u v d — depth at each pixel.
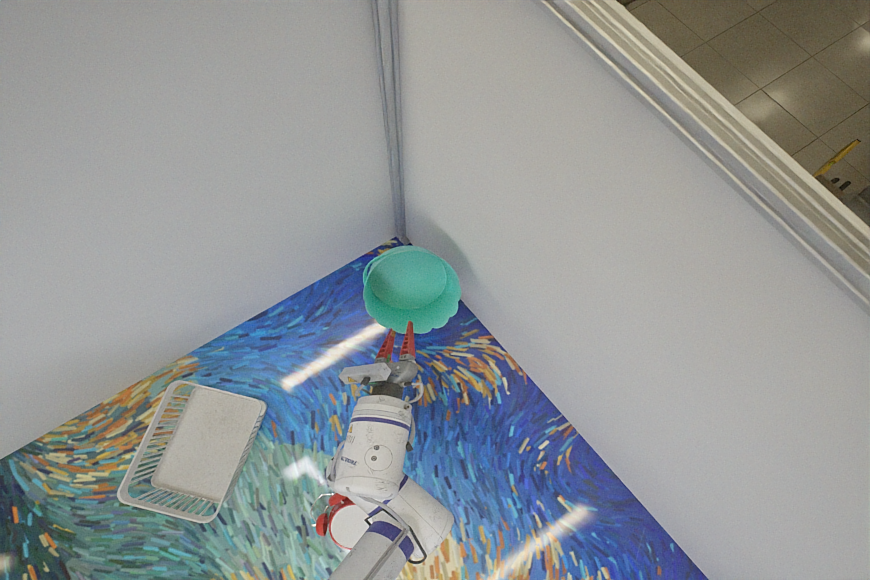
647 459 0.818
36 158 0.409
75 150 0.425
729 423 0.491
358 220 0.980
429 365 1.154
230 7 0.385
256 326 1.157
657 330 0.482
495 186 0.565
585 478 1.104
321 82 0.530
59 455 1.058
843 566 0.499
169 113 0.448
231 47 0.421
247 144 0.554
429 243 1.060
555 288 0.630
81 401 1.012
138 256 0.636
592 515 1.084
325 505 1.060
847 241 0.242
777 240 0.286
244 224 0.722
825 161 2.207
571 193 0.439
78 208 0.492
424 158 0.704
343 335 1.162
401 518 0.720
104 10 0.333
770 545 0.626
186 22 0.375
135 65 0.384
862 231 0.240
